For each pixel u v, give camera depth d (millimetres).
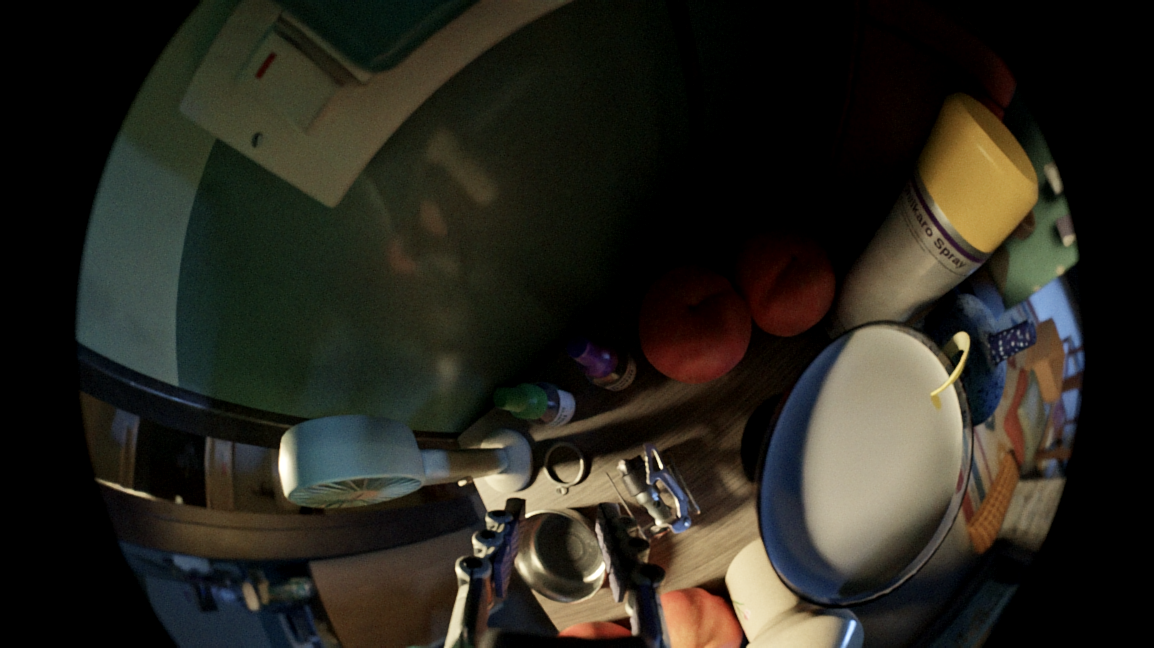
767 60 127
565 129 129
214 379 81
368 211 105
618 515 149
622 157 162
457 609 67
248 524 310
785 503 73
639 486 185
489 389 296
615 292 284
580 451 242
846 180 129
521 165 135
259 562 310
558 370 277
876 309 108
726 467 192
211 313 65
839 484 66
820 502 67
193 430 68
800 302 142
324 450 94
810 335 188
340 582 500
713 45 109
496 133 113
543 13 56
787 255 148
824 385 79
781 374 193
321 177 60
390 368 190
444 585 832
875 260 96
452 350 218
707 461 200
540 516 234
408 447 137
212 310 65
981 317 55
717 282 168
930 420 51
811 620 54
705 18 91
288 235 83
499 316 220
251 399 114
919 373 58
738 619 116
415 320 174
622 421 238
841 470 67
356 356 162
